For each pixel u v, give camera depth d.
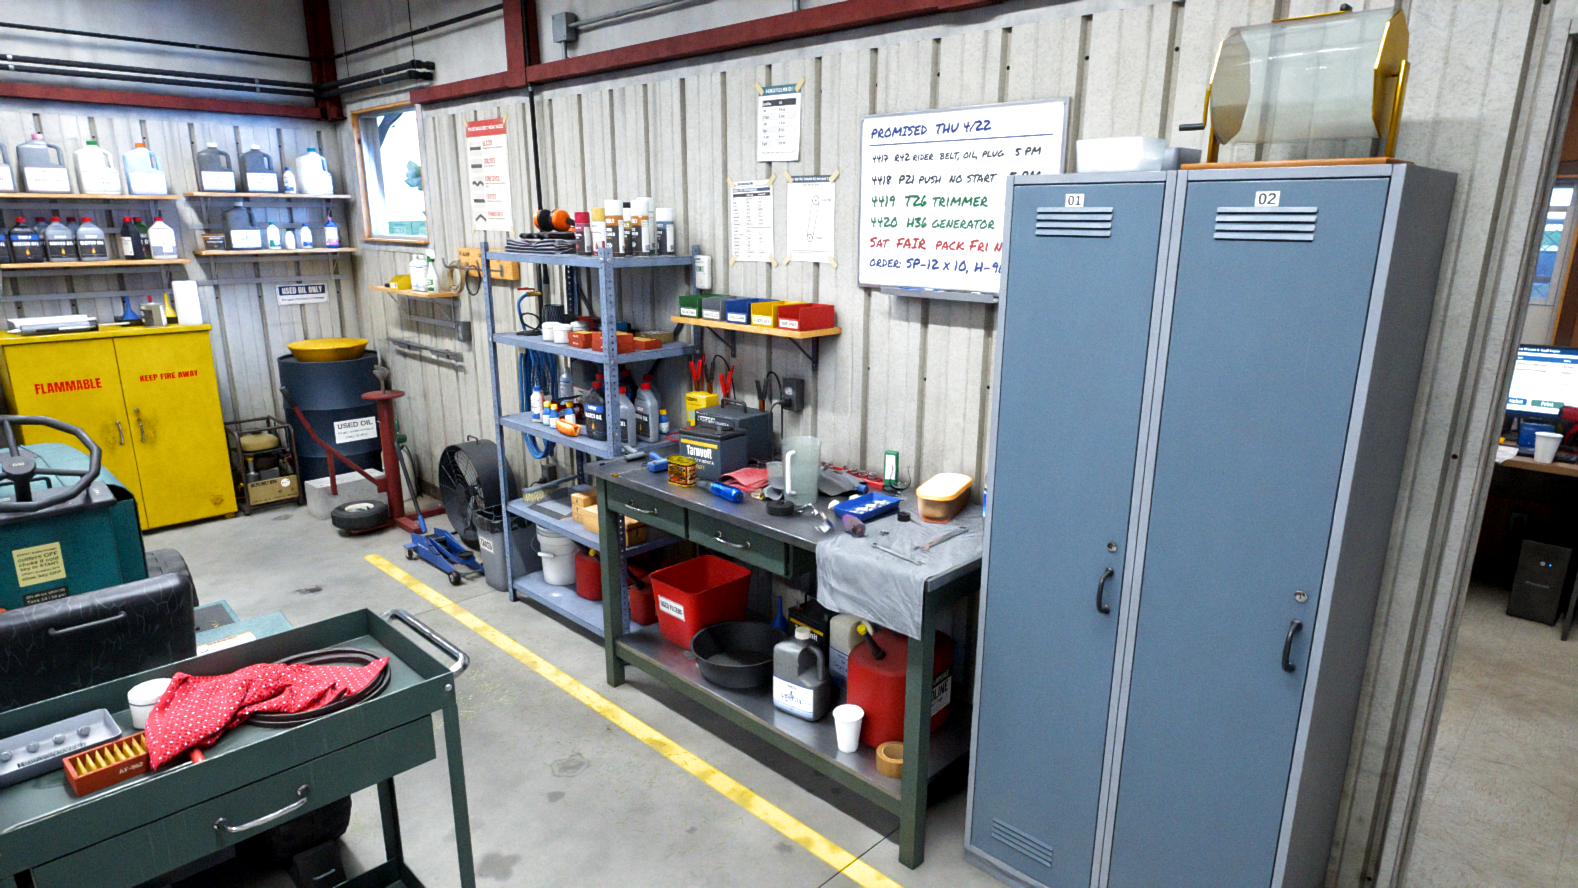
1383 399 1.699
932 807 2.710
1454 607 1.974
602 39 3.653
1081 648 2.097
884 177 2.771
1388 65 1.622
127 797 1.388
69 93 4.670
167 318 4.940
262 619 2.576
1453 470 1.919
